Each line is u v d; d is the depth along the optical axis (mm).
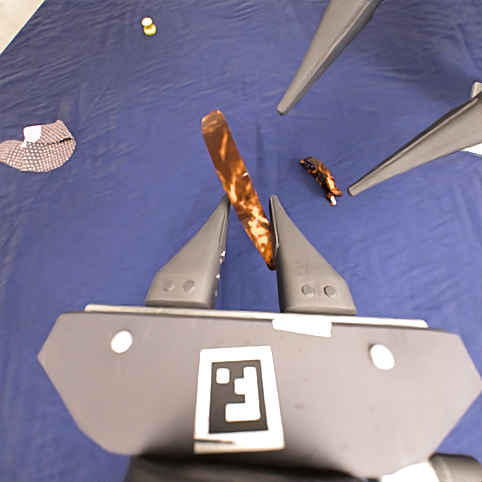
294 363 52
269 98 421
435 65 423
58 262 360
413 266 334
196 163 394
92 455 293
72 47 477
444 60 425
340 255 343
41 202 388
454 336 58
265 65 442
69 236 370
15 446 299
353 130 396
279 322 60
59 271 356
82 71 459
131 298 341
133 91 440
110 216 376
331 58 86
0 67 472
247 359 53
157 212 374
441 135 75
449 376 50
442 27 445
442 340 56
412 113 400
